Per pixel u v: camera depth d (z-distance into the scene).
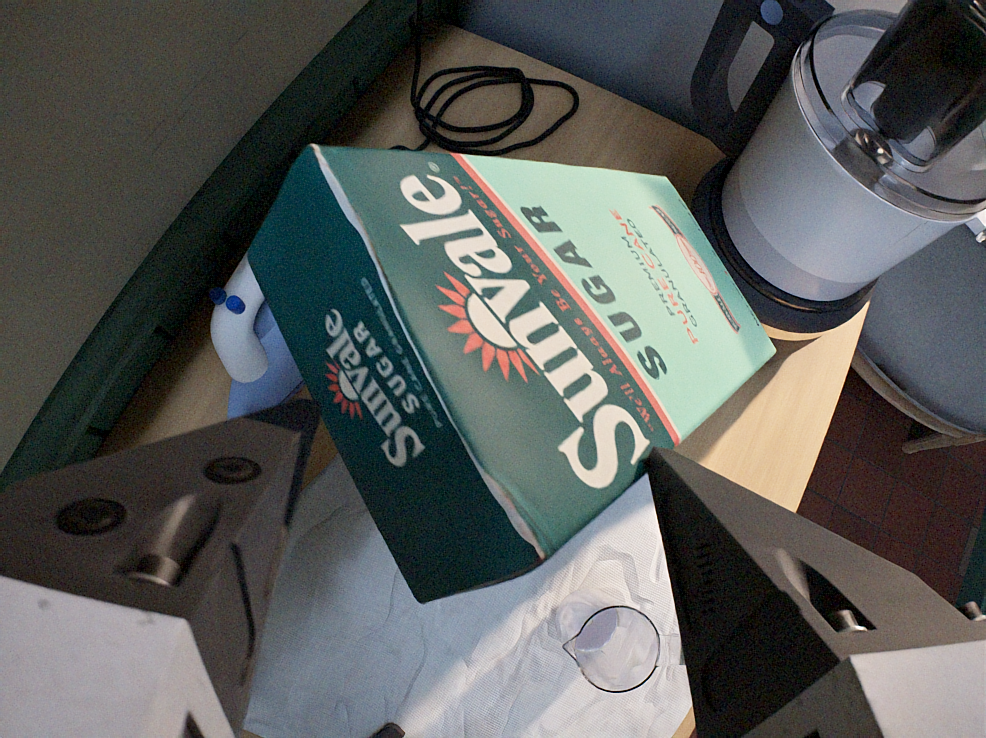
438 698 0.445
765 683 0.068
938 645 0.059
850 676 0.054
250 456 0.081
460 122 0.614
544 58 0.662
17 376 0.379
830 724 0.054
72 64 0.303
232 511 0.066
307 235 0.106
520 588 0.473
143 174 0.408
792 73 0.302
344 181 0.103
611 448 0.113
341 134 0.610
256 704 0.440
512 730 0.437
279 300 0.118
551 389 0.110
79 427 0.437
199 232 0.482
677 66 0.569
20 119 0.290
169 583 0.053
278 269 0.116
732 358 0.176
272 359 0.470
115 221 0.405
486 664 0.454
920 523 1.336
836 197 0.301
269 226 0.116
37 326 0.379
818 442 0.510
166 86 0.383
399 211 0.110
